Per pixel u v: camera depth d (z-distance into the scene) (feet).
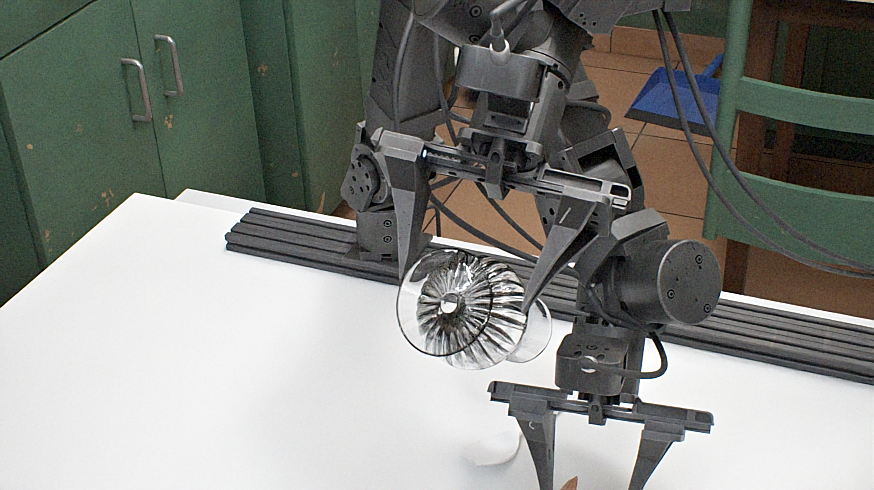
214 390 3.607
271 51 7.489
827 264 8.077
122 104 6.309
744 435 3.360
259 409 3.528
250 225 4.238
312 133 7.824
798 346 3.582
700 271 2.892
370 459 3.337
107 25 6.075
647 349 3.690
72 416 3.533
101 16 6.017
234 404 3.550
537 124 2.561
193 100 6.932
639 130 9.722
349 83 8.209
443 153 2.597
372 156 3.730
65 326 3.900
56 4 5.689
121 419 3.514
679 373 3.591
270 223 4.244
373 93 3.607
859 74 8.675
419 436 3.407
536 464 3.074
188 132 6.943
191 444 3.415
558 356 2.801
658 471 3.257
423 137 3.691
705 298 2.900
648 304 2.874
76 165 6.043
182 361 3.727
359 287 4.018
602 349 2.834
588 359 2.694
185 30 6.730
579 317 3.072
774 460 3.275
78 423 3.507
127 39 6.249
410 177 2.555
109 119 6.228
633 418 3.053
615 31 10.811
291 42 7.404
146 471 3.331
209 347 3.780
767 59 6.222
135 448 3.410
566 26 2.632
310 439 3.413
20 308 3.991
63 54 5.800
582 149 2.972
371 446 3.380
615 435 3.380
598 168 3.004
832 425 3.381
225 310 3.939
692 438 3.358
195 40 6.841
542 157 2.524
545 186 2.568
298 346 3.767
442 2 2.505
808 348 3.573
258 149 7.742
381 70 3.521
